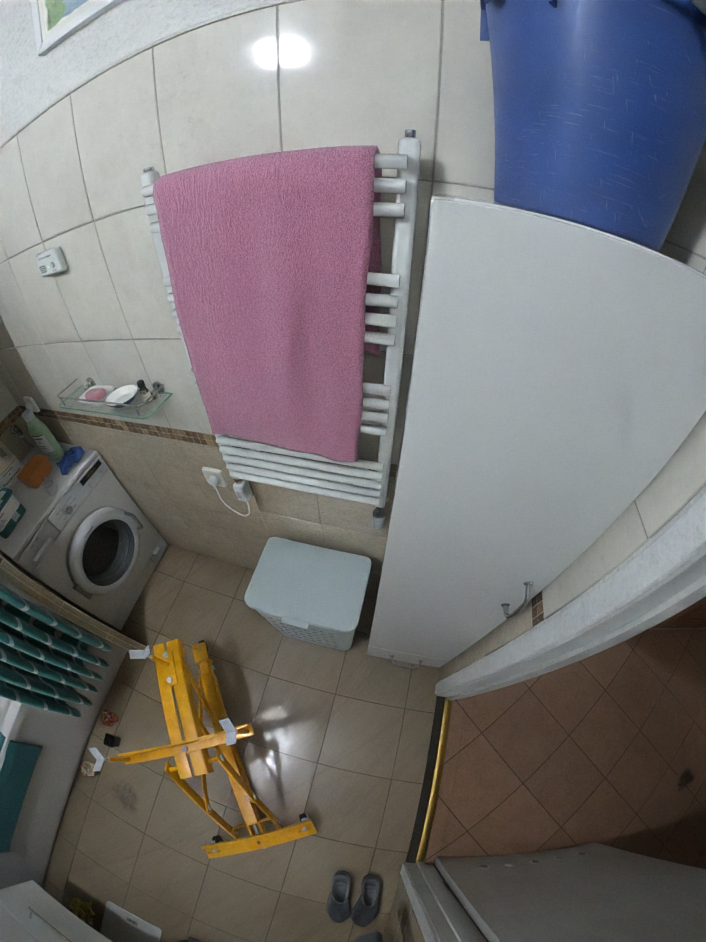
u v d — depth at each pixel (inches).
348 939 20.26
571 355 10.50
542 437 13.52
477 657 36.77
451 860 29.88
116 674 50.95
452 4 6.74
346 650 58.46
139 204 18.99
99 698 44.43
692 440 11.24
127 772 38.09
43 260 22.02
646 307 8.27
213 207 15.91
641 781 33.93
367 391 25.20
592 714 46.14
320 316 20.74
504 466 15.32
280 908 24.30
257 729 47.48
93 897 17.04
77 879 18.66
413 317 23.09
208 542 64.75
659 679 47.87
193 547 69.77
